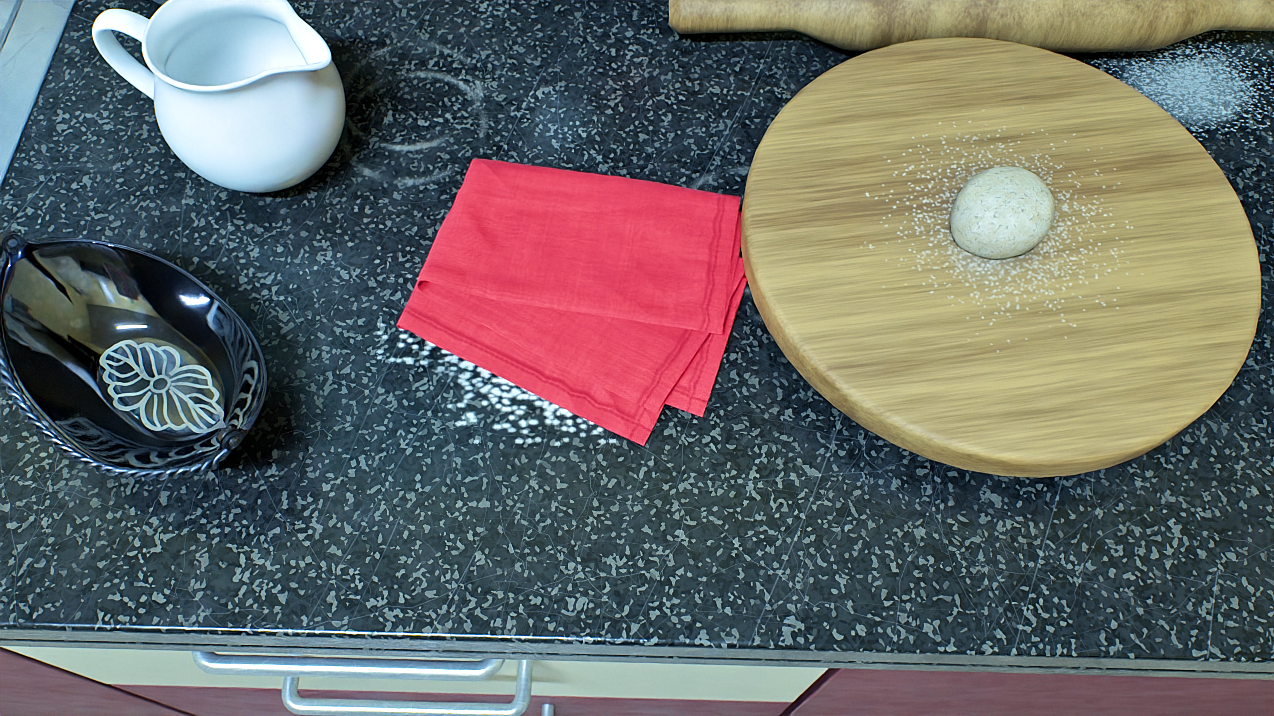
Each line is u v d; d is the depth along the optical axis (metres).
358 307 0.478
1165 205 0.464
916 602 0.416
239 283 0.483
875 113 0.488
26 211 0.501
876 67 0.502
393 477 0.438
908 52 0.507
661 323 0.466
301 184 0.512
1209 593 0.419
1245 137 0.536
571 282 0.475
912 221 0.458
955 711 0.809
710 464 0.443
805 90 0.494
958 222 0.439
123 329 0.465
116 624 0.406
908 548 0.426
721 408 0.456
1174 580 0.422
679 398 0.454
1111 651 0.407
